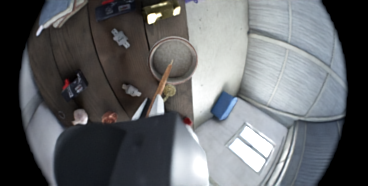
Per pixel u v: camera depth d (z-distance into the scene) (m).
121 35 0.177
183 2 0.232
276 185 0.398
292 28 0.711
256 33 1.558
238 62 1.970
